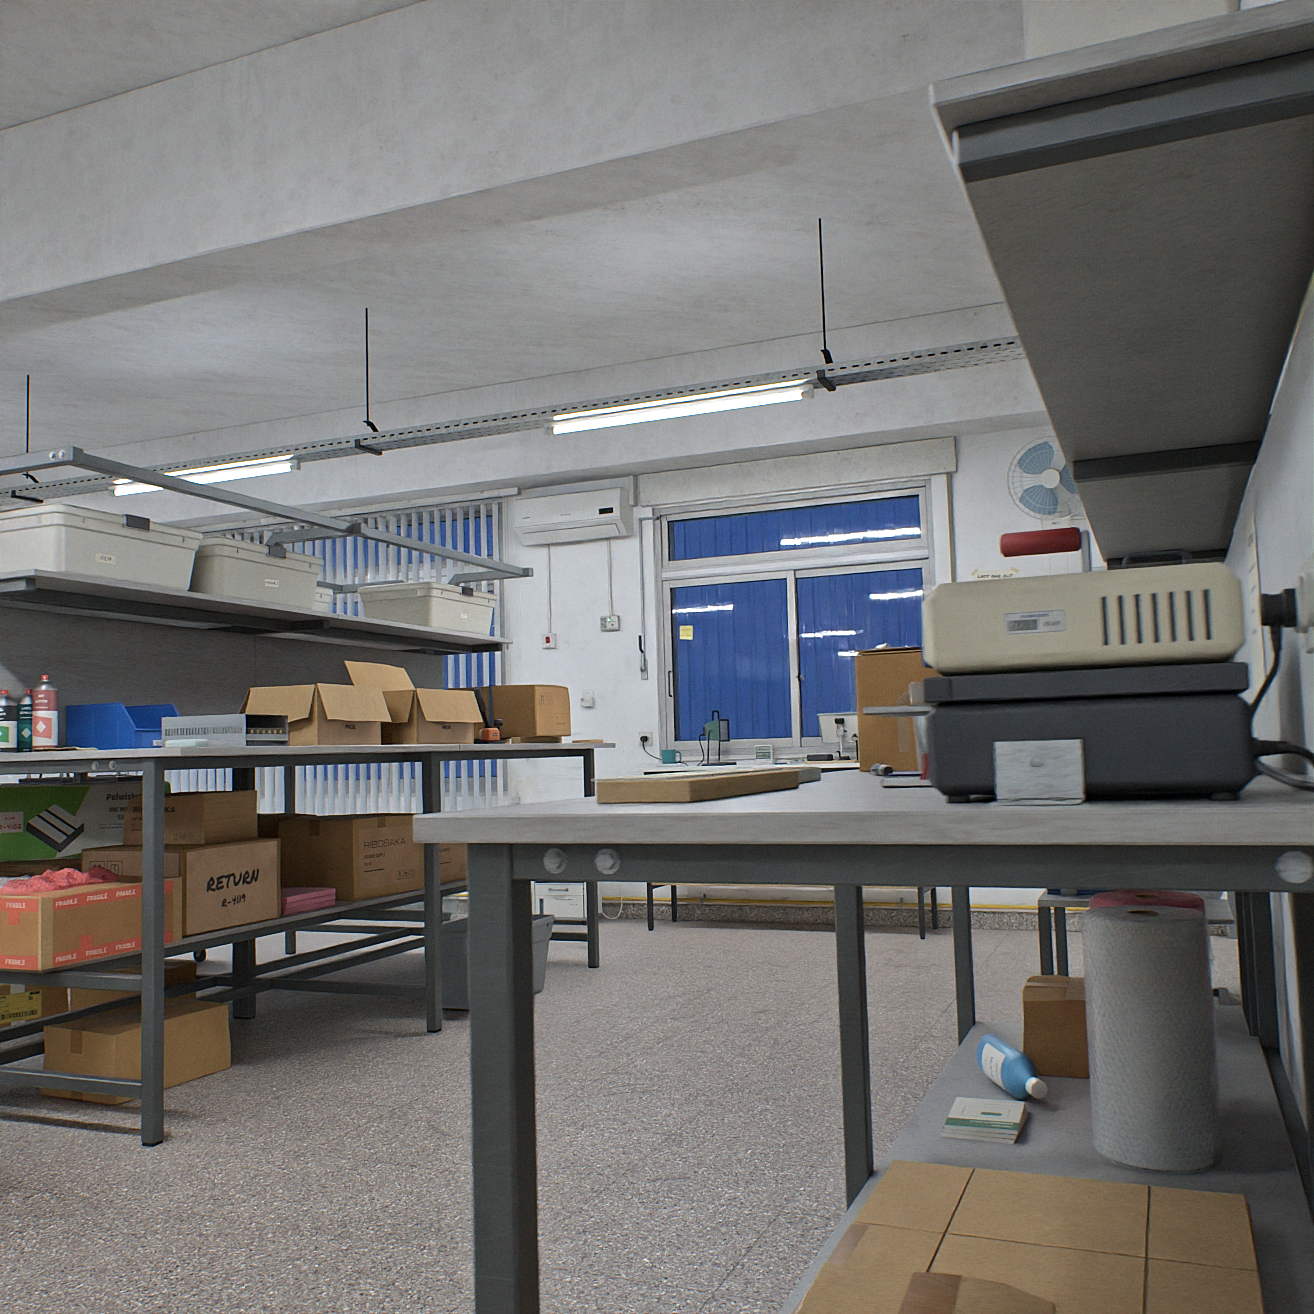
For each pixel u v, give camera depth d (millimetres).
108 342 6302
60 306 4195
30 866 3977
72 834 4157
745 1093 3377
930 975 5021
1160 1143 1968
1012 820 795
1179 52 787
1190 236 1077
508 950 966
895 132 3166
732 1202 2567
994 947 5661
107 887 3356
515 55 3397
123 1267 2322
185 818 3881
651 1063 3731
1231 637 838
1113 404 1611
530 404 7086
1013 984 4786
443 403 7317
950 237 5292
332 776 7773
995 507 6350
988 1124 2169
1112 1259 1537
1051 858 817
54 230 4048
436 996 4242
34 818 4136
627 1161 2843
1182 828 756
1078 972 4995
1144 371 1470
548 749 5358
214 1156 2964
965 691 900
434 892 4266
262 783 8101
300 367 6789
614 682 7126
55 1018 3937
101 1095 3454
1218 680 835
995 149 860
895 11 2984
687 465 6924
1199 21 781
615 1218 2497
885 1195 1777
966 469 6419
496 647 5700
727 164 3313
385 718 4186
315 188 3639
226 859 3859
